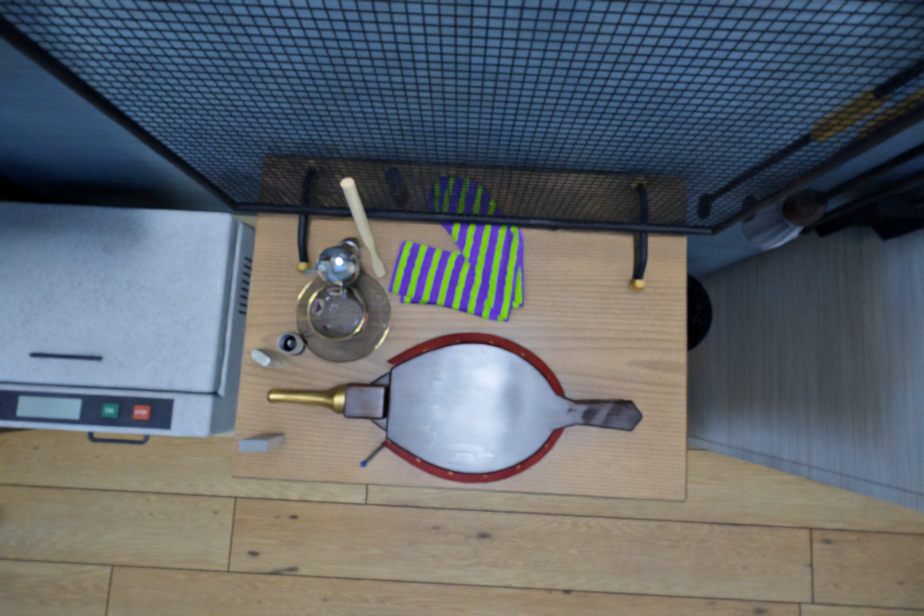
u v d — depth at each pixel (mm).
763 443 1043
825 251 894
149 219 769
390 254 702
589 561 1415
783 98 523
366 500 1436
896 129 387
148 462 1444
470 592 1404
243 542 1418
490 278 685
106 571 1407
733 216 610
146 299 754
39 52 352
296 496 1434
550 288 697
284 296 695
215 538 1419
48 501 1430
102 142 717
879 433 760
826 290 886
